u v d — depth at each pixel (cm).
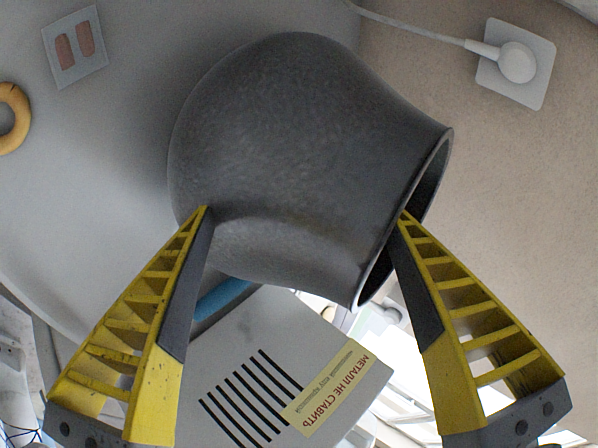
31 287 11.1
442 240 34.8
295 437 22.4
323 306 88.2
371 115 10.0
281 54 10.3
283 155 10.0
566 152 15.8
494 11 14.0
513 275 27.4
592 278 16.6
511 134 20.4
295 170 10.0
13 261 9.3
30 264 10.7
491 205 26.4
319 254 10.8
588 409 15.4
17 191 8.6
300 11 18.8
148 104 14.2
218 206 11.1
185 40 13.5
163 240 21.1
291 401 26.1
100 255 16.2
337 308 106.8
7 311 24.1
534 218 22.2
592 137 12.3
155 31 11.5
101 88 11.0
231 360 29.8
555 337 23.4
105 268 17.0
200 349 30.6
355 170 9.6
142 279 7.6
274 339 32.6
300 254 11.2
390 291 45.0
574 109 13.0
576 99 12.2
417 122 10.2
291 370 29.3
